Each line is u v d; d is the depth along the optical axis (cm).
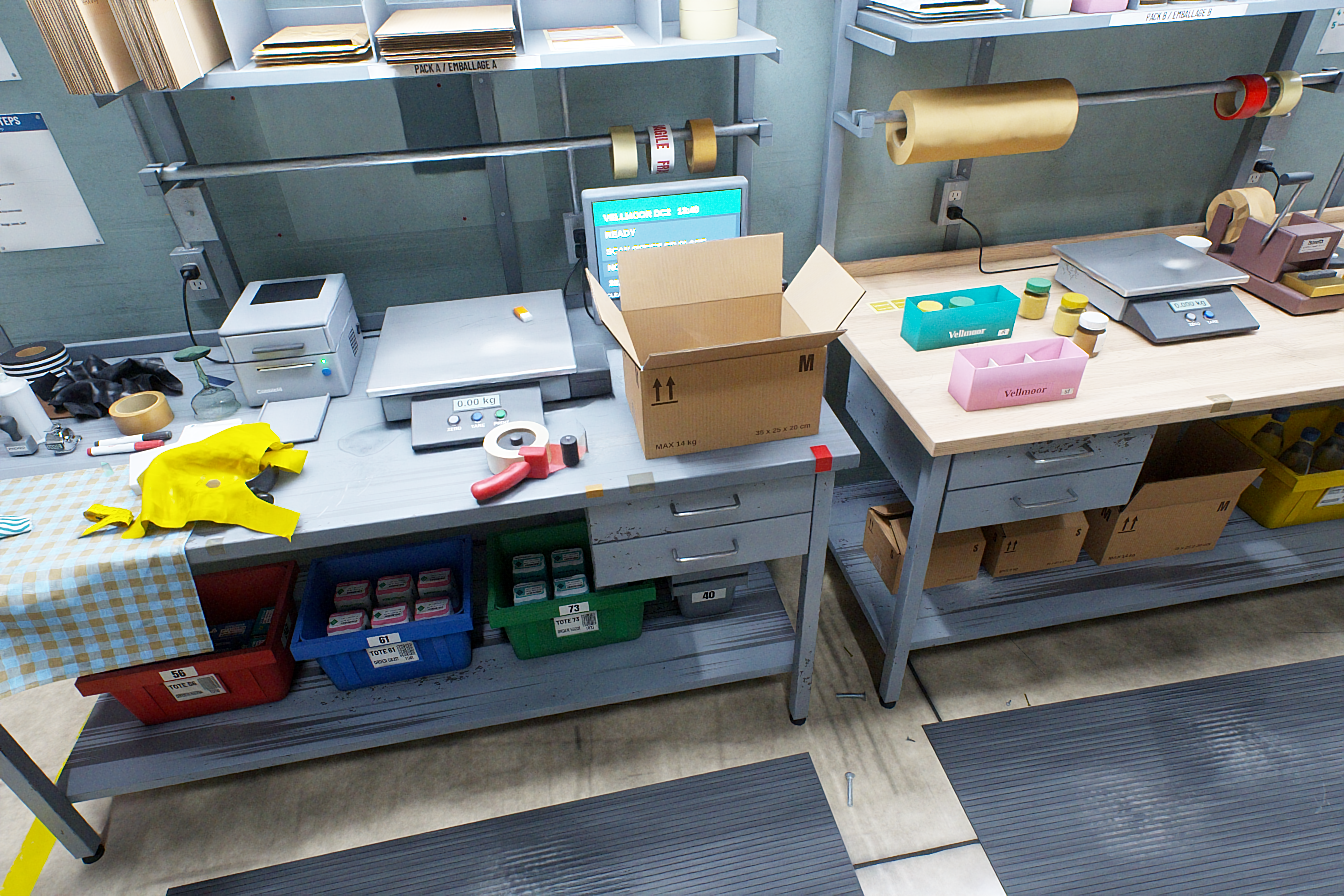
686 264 155.8
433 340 171.2
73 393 168.1
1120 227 228.5
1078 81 201.4
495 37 136.1
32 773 164.3
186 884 176.3
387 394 155.6
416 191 186.1
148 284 187.0
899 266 216.4
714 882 172.5
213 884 175.9
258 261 188.6
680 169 194.8
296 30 150.5
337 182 181.8
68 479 150.0
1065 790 187.4
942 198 207.5
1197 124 214.5
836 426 156.8
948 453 153.7
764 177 200.0
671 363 136.1
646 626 207.1
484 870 176.3
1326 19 204.7
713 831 181.7
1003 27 154.1
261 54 135.4
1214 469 220.1
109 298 187.2
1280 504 223.9
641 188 165.1
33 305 185.0
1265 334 181.7
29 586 128.8
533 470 144.4
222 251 177.1
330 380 168.7
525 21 165.0
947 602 210.7
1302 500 222.8
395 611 189.6
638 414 150.2
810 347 142.2
